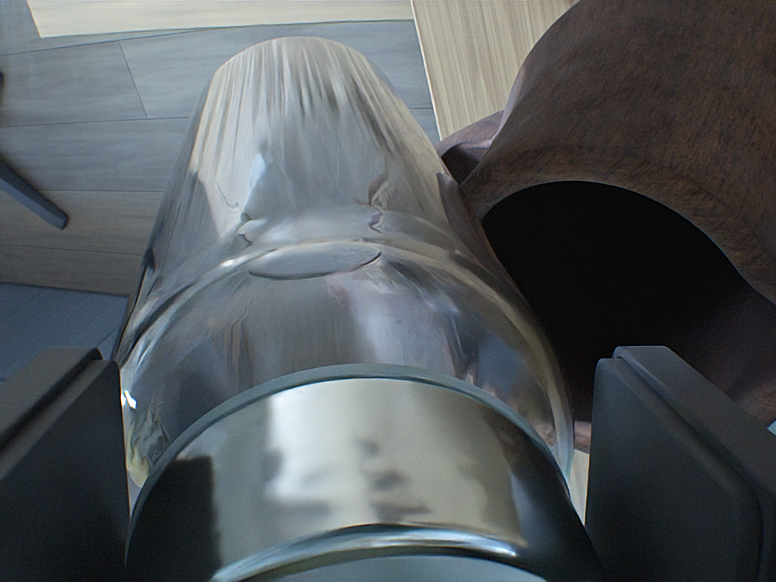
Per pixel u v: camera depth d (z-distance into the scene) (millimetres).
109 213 2116
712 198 200
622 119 219
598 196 367
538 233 323
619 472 86
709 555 63
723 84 234
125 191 2041
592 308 315
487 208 237
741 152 217
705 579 63
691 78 234
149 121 1870
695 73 236
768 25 257
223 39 1652
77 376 84
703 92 230
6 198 2287
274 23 511
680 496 69
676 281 337
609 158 208
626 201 372
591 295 322
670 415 75
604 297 324
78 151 2037
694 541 66
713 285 326
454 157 338
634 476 81
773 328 244
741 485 61
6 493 62
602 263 342
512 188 228
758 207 206
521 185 226
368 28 1495
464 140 337
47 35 604
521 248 307
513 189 228
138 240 2123
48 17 593
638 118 219
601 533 92
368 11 478
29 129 2076
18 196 2180
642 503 78
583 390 280
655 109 223
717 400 75
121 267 2219
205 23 534
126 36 1760
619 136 212
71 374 83
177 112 1817
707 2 262
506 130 259
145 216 2059
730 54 244
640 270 345
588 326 307
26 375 80
